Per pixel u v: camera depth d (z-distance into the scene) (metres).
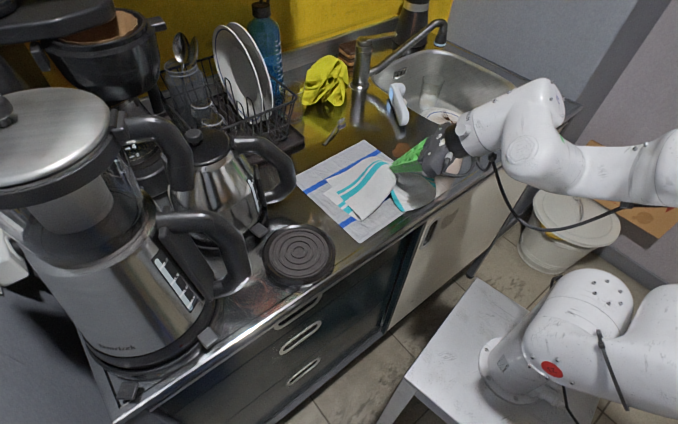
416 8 1.125
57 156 0.283
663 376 0.359
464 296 0.821
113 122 0.316
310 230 0.669
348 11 1.126
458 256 1.230
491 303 0.813
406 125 0.922
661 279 1.620
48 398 0.519
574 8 1.107
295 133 0.877
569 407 0.679
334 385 1.366
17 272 0.572
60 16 0.479
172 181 0.384
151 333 0.456
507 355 0.640
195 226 0.421
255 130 0.881
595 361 0.408
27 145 0.285
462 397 0.684
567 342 0.432
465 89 1.202
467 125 0.556
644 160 0.438
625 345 0.386
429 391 0.689
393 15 1.256
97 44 0.488
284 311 0.592
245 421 0.935
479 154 0.583
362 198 0.728
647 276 1.659
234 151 0.576
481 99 1.173
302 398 1.114
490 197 1.015
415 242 0.847
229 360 0.651
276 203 0.736
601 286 0.485
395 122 0.929
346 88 0.988
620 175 0.477
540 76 1.274
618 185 0.479
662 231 1.444
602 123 1.528
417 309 1.578
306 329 0.797
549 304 0.497
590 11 1.080
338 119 0.928
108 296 0.391
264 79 0.792
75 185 0.297
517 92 0.512
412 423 1.293
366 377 1.388
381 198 0.717
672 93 1.309
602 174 0.499
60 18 0.478
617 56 1.210
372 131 0.901
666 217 1.428
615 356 0.391
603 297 0.474
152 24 0.552
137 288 0.405
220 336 0.556
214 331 0.550
